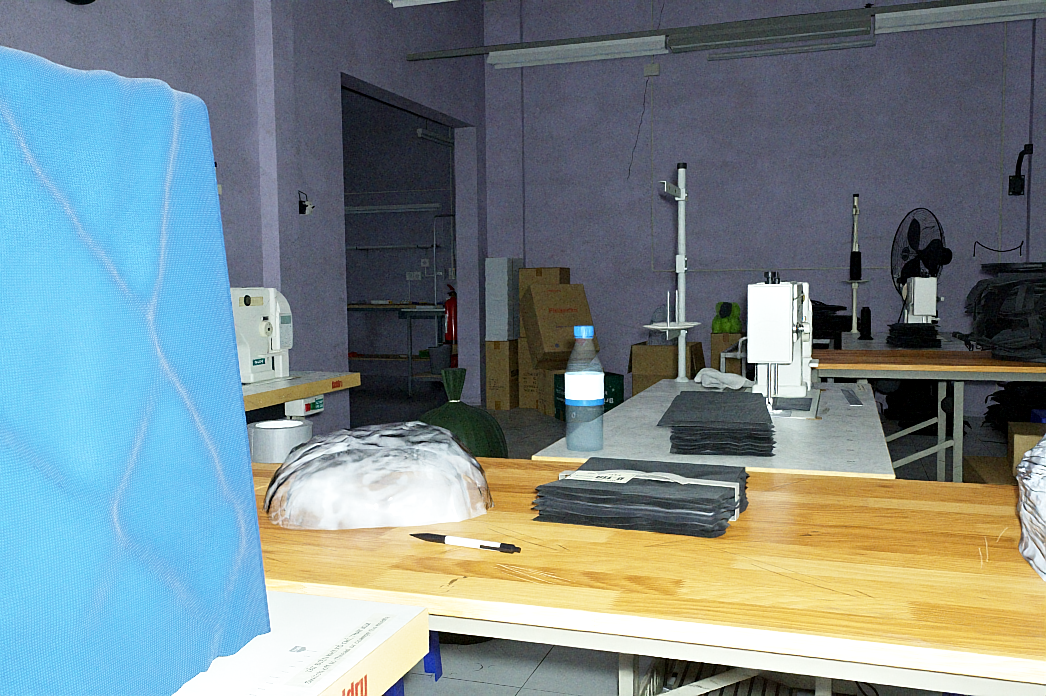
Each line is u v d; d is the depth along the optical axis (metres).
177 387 0.687
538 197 7.851
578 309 7.122
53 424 0.587
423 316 9.601
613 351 7.736
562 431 6.448
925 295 4.048
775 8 7.152
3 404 0.556
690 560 0.959
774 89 7.193
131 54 3.970
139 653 0.633
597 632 0.852
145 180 0.674
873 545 1.006
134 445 0.637
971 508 1.160
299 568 0.950
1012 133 6.703
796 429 1.767
